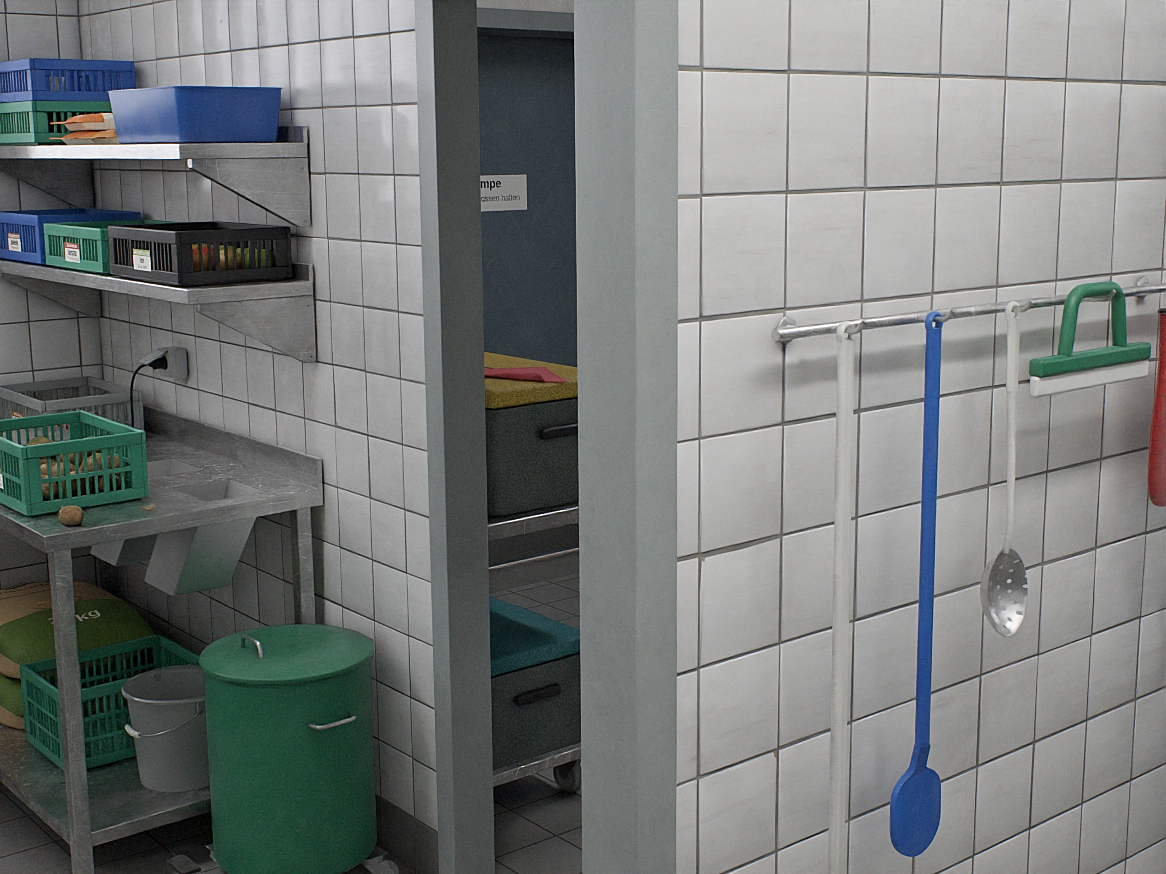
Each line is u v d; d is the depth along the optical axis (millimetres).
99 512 3585
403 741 3658
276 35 3712
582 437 1937
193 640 4551
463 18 3225
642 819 1953
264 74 3783
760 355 1984
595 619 1963
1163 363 2472
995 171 2242
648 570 1899
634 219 1808
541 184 6221
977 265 2246
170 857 3806
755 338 1974
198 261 3609
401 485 3518
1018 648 2452
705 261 1898
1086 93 2360
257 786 3390
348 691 3430
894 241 2120
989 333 2287
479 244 3331
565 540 6565
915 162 2125
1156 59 2469
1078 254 2405
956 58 2150
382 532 3612
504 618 4194
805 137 1981
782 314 2000
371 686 3745
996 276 2282
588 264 1885
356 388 3624
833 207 2032
